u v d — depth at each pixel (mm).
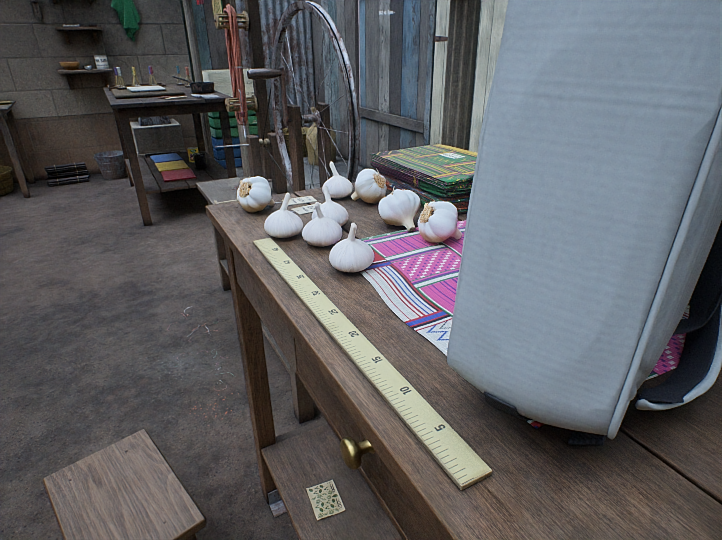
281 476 1037
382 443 367
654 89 231
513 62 272
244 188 827
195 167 3452
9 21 3523
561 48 251
